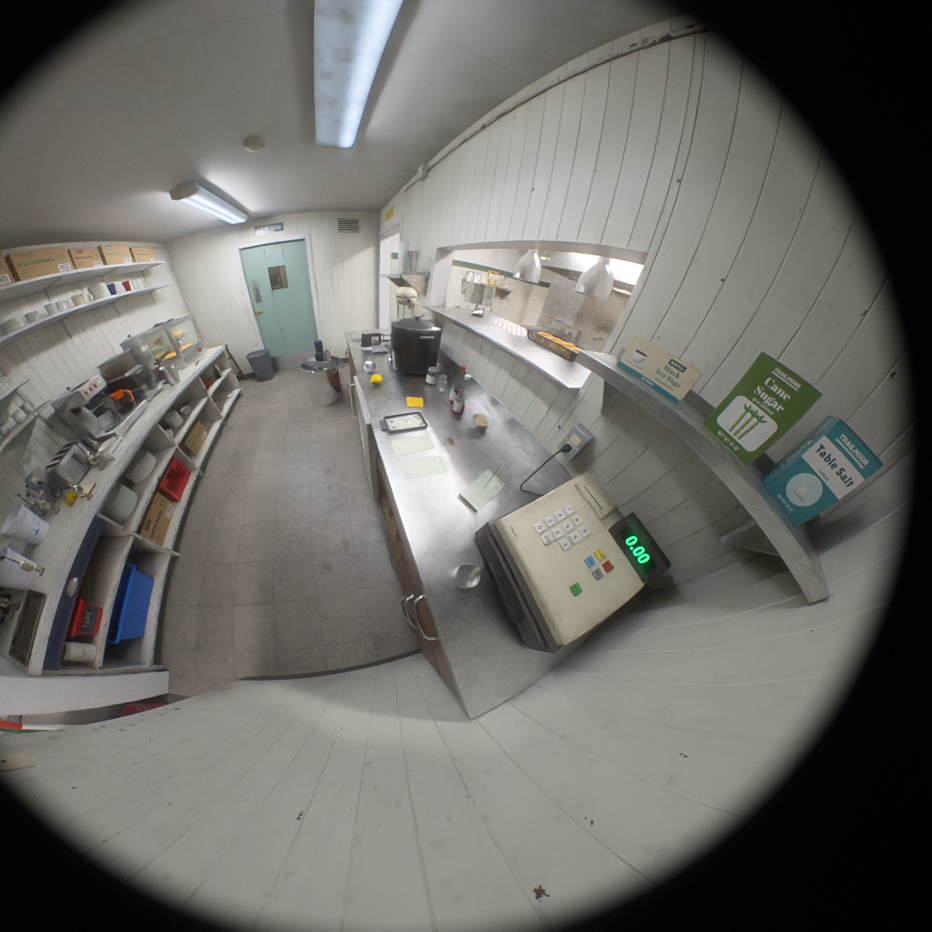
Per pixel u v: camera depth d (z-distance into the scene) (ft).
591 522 1.207
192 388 5.564
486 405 3.305
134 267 2.861
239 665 2.179
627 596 0.778
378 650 2.775
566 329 8.626
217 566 3.509
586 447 1.712
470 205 2.178
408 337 3.520
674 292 0.621
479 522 1.904
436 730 0.698
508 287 9.981
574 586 0.982
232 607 2.959
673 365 0.615
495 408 3.092
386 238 6.914
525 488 2.198
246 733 0.647
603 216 0.818
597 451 1.601
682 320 0.641
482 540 1.614
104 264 1.838
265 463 5.867
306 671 2.363
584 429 1.669
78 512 1.406
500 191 1.603
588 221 0.958
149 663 1.427
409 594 2.606
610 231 0.841
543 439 2.310
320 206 5.098
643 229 0.602
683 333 0.664
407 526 1.875
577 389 1.716
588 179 0.716
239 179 2.277
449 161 2.026
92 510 1.584
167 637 2.083
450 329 3.936
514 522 1.445
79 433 2.088
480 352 3.216
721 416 0.410
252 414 7.663
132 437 2.795
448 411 3.249
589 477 1.458
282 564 3.827
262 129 1.091
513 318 11.683
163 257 4.228
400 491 2.161
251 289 7.168
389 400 3.407
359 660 2.620
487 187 1.733
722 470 0.352
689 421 0.525
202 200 2.259
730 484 0.311
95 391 2.061
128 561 2.671
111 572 1.708
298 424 7.268
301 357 10.480
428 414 3.165
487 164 1.501
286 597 3.333
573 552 1.136
